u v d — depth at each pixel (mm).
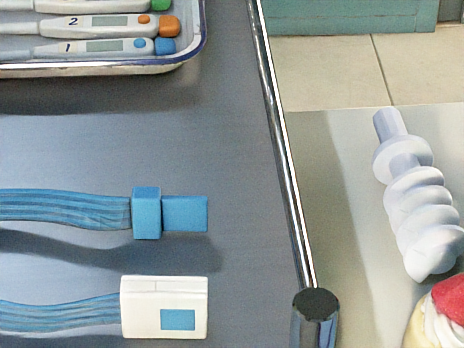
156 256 669
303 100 2125
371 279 819
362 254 836
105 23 806
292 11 2217
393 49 2237
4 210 679
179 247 674
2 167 721
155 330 620
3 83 780
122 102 767
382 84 2161
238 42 814
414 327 741
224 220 690
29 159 726
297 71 2186
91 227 671
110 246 674
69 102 766
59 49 784
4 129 746
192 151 733
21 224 686
